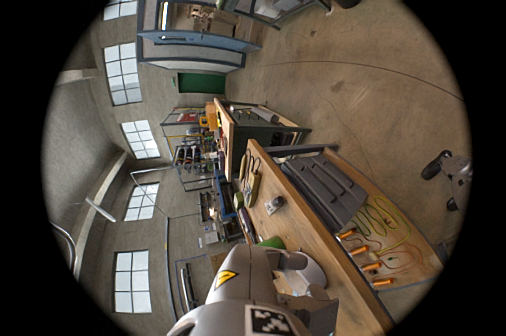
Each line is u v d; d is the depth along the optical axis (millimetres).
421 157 280
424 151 263
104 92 1962
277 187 292
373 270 321
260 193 401
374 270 319
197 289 1899
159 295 1409
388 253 280
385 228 327
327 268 150
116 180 3245
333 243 162
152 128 3868
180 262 2340
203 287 1986
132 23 1178
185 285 1804
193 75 3598
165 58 1432
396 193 410
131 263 1745
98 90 1761
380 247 325
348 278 109
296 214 231
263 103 1713
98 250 1328
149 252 2203
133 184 3803
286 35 954
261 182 382
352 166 510
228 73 3697
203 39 1252
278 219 304
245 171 536
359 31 367
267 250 104
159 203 3606
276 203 252
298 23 754
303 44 811
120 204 2893
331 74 683
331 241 165
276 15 754
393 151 424
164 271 1975
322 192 372
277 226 313
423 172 266
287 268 100
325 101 796
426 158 255
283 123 1122
